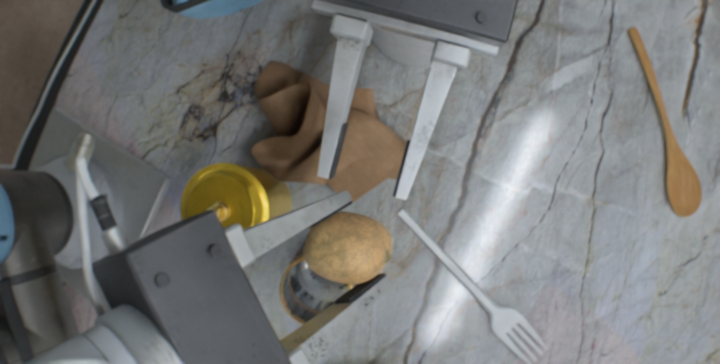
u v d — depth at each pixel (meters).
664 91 0.596
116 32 0.598
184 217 0.458
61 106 0.595
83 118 0.595
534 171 0.593
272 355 0.234
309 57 0.597
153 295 0.203
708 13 0.600
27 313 0.385
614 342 0.586
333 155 0.317
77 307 0.587
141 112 0.595
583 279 0.589
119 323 0.202
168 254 0.213
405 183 0.317
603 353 0.586
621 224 0.591
